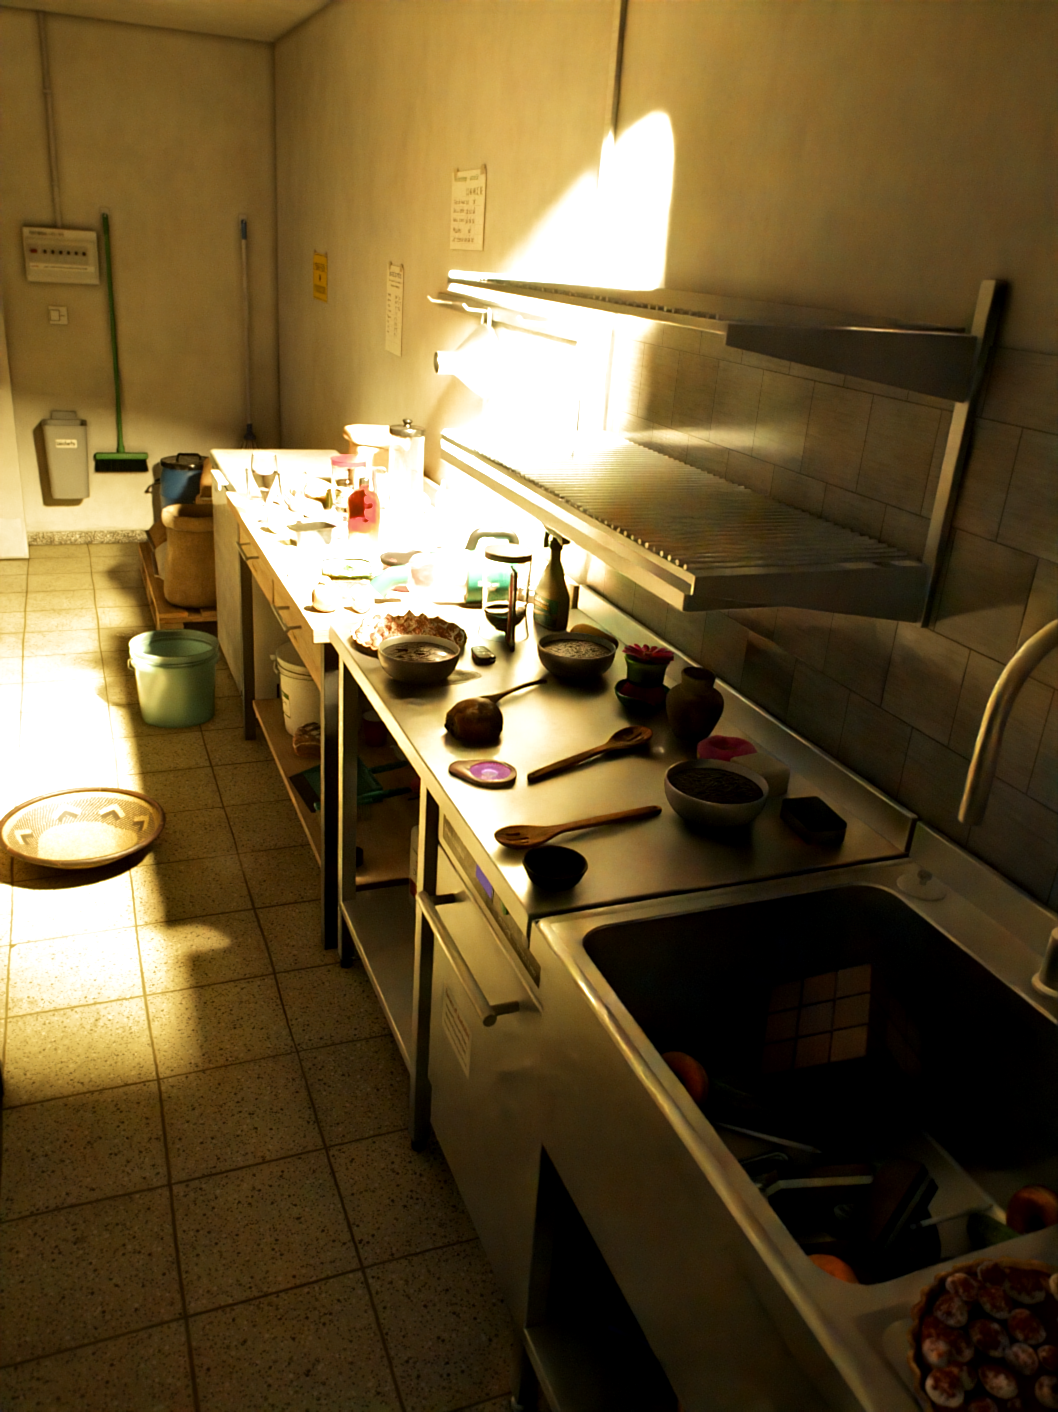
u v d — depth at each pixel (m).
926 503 1.583
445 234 3.421
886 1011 1.446
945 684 1.577
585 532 1.823
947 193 1.507
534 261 2.810
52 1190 2.084
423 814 1.945
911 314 1.589
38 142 5.382
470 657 2.309
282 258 5.843
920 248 1.562
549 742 1.941
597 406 2.546
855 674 1.760
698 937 1.496
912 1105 1.406
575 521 1.891
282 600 2.998
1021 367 1.407
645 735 1.961
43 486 5.974
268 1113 2.303
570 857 1.529
